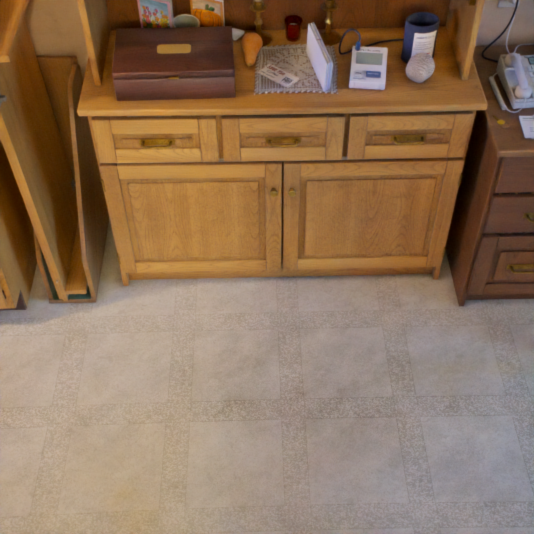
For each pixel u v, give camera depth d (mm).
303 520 2494
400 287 3129
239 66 2648
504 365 2886
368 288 3124
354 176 2740
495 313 3045
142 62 2481
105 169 2674
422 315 3036
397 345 2941
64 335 2965
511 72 2687
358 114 2558
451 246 3164
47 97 2921
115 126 2549
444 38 2758
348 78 2606
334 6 2670
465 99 2531
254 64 2656
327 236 2936
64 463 2622
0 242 2767
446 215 2876
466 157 2919
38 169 2764
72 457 2636
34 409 2756
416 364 2885
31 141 2705
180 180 2729
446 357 2907
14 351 2917
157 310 3045
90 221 2995
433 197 2823
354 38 2759
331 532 2470
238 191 2764
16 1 2482
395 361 2893
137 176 2699
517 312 3049
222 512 2510
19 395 2793
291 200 2799
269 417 2735
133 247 2957
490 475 2601
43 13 2752
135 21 2757
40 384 2823
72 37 2818
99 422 2721
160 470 2604
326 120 2556
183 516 2502
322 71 2530
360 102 2521
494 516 2511
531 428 2717
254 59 2636
